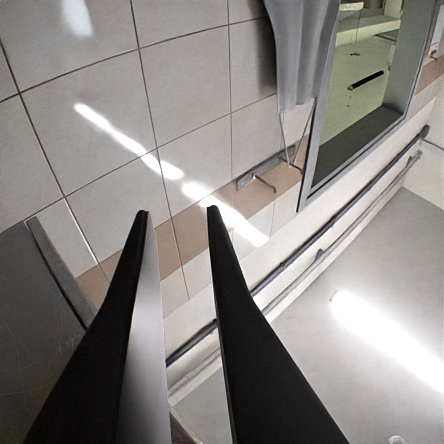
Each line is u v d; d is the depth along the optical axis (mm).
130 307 62
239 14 566
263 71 705
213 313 1270
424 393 1553
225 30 568
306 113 932
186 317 1123
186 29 513
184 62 551
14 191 460
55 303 281
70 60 414
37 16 347
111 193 603
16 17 329
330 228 1781
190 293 1036
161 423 76
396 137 1840
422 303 1986
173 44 514
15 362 238
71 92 443
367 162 1644
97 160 542
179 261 891
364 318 1897
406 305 1992
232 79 655
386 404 1549
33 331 260
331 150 1434
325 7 642
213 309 1247
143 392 63
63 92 434
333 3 669
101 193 587
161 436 75
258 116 784
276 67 727
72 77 431
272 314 1922
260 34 633
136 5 430
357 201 1819
